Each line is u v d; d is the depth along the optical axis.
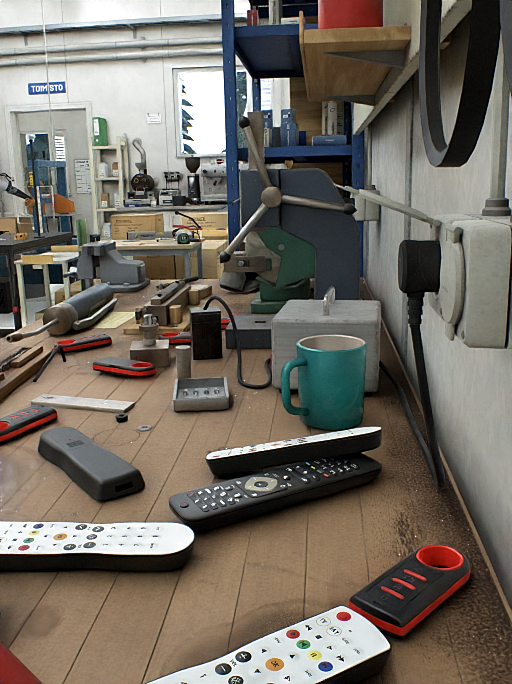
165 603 0.453
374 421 0.786
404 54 0.719
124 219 5.702
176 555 0.483
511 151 0.484
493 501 0.538
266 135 1.960
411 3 0.659
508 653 0.394
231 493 0.570
